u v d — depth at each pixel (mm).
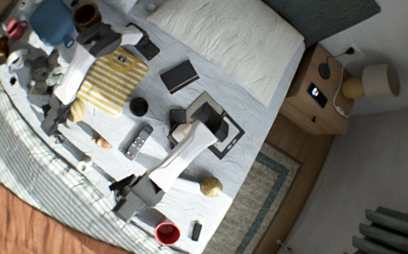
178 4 958
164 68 1038
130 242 882
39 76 719
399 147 1191
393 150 1238
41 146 817
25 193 783
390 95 961
